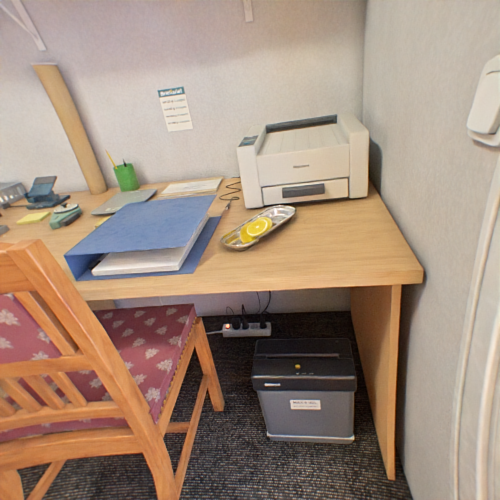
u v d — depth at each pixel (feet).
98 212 3.838
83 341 1.954
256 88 4.094
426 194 2.031
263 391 3.419
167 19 3.882
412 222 2.341
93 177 4.634
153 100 4.305
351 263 2.259
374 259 2.261
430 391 2.281
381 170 3.197
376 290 2.973
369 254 2.325
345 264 2.259
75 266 2.611
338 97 4.039
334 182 3.117
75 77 4.300
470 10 1.545
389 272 2.117
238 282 2.295
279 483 3.482
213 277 2.363
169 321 3.431
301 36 3.797
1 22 4.174
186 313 3.503
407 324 2.682
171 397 2.930
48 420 2.502
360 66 3.868
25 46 4.234
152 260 2.593
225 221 3.227
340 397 3.327
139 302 5.995
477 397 1.544
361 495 3.323
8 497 2.971
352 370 3.221
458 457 1.889
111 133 4.576
